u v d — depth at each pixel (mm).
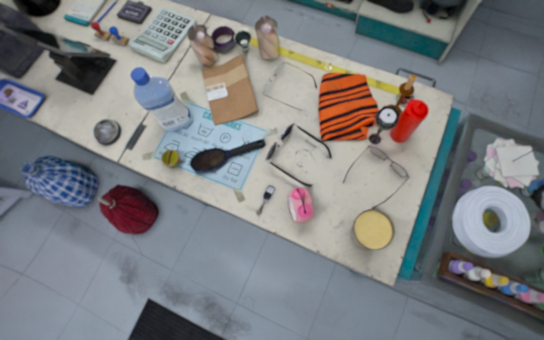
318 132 941
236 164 920
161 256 1728
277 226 858
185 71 1033
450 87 1972
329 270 1663
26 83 1054
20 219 1833
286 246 1712
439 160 928
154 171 926
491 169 807
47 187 1582
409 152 907
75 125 990
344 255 826
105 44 1088
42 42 847
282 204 876
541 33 2071
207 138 951
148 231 1775
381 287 1624
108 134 931
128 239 1766
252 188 895
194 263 1708
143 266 1715
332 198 875
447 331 1539
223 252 1719
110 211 1557
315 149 924
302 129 904
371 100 958
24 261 1752
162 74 1033
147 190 1853
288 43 1048
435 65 2027
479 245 720
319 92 966
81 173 1720
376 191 875
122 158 945
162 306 1640
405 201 863
